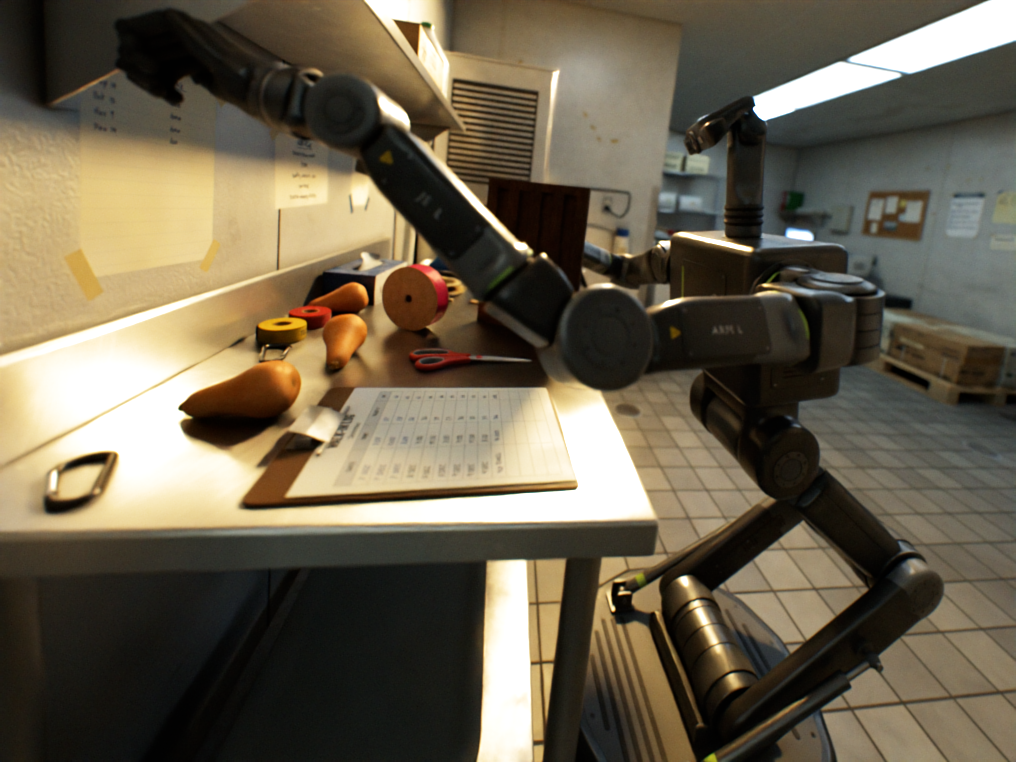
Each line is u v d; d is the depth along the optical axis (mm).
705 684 740
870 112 4185
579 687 448
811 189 6066
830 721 987
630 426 2232
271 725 588
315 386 583
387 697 635
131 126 493
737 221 690
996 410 3032
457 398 584
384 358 701
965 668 1147
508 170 1969
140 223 517
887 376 3512
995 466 2241
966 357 3035
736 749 654
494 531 373
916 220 4437
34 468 379
